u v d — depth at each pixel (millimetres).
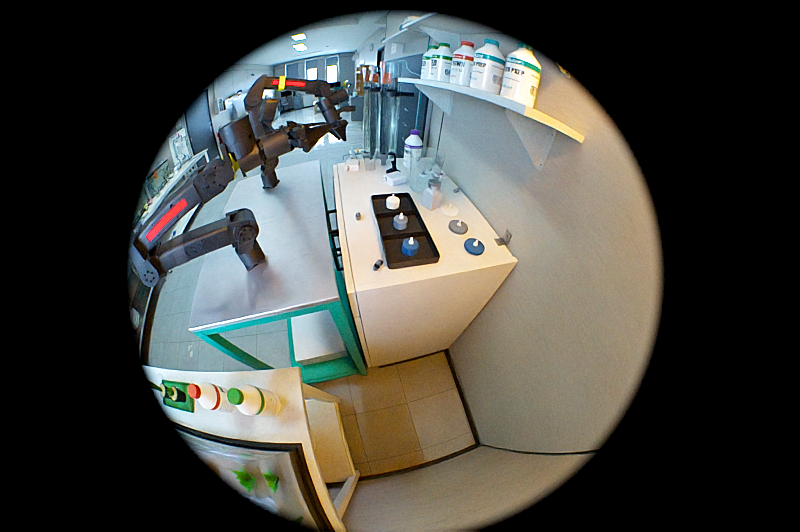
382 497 488
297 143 287
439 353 1252
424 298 575
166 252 242
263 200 620
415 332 789
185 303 1273
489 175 592
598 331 301
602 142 194
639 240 181
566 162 311
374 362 1023
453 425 982
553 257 425
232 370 1046
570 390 368
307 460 348
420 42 604
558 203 373
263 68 4026
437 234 591
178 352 1000
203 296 384
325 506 264
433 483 546
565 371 396
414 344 925
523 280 548
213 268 436
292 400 441
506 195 544
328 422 834
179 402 327
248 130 243
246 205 605
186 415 313
